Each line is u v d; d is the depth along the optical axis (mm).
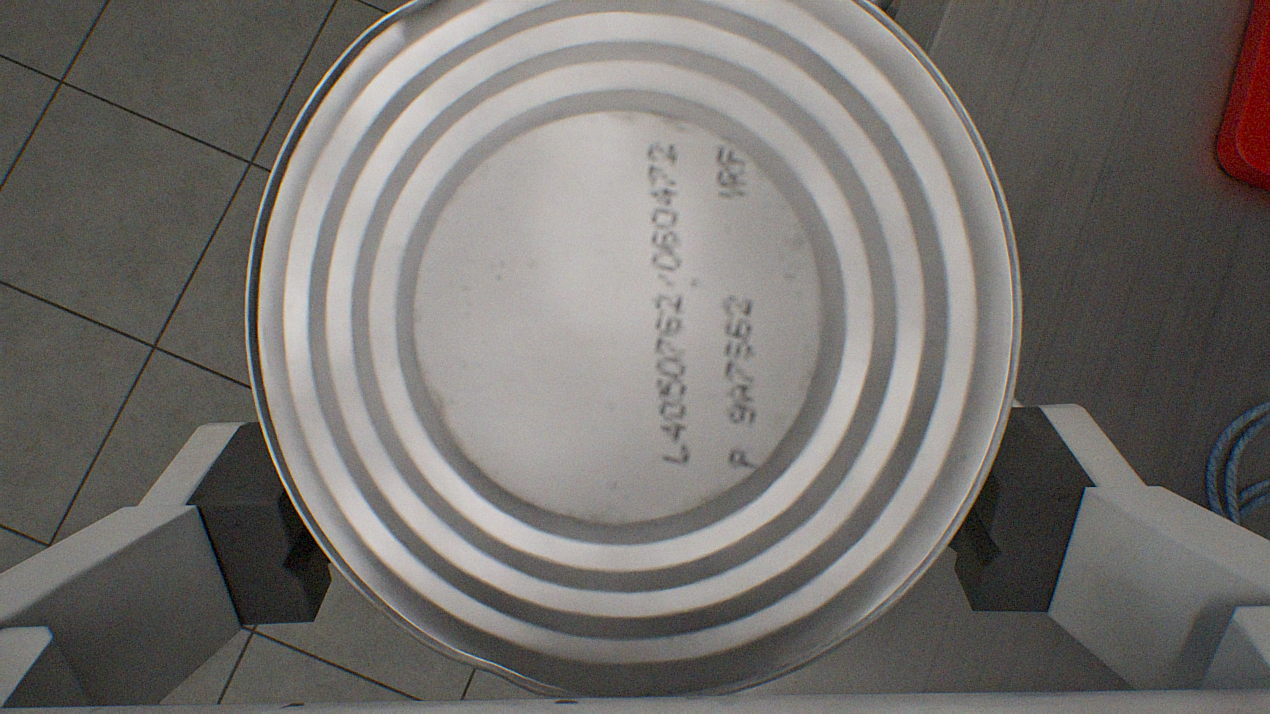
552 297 84
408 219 87
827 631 82
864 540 82
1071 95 401
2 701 67
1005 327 80
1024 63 401
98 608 81
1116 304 388
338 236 87
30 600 76
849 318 81
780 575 82
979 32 402
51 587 77
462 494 87
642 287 83
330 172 88
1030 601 95
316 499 89
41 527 1182
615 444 84
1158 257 393
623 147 83
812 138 81
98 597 81
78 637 80
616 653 85
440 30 85
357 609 1198
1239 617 70
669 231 83
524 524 86
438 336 86
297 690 1177
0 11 1278
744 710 56
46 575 79
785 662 83
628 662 84
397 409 87
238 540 91
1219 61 409
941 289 80
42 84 1268
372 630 1196
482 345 85
